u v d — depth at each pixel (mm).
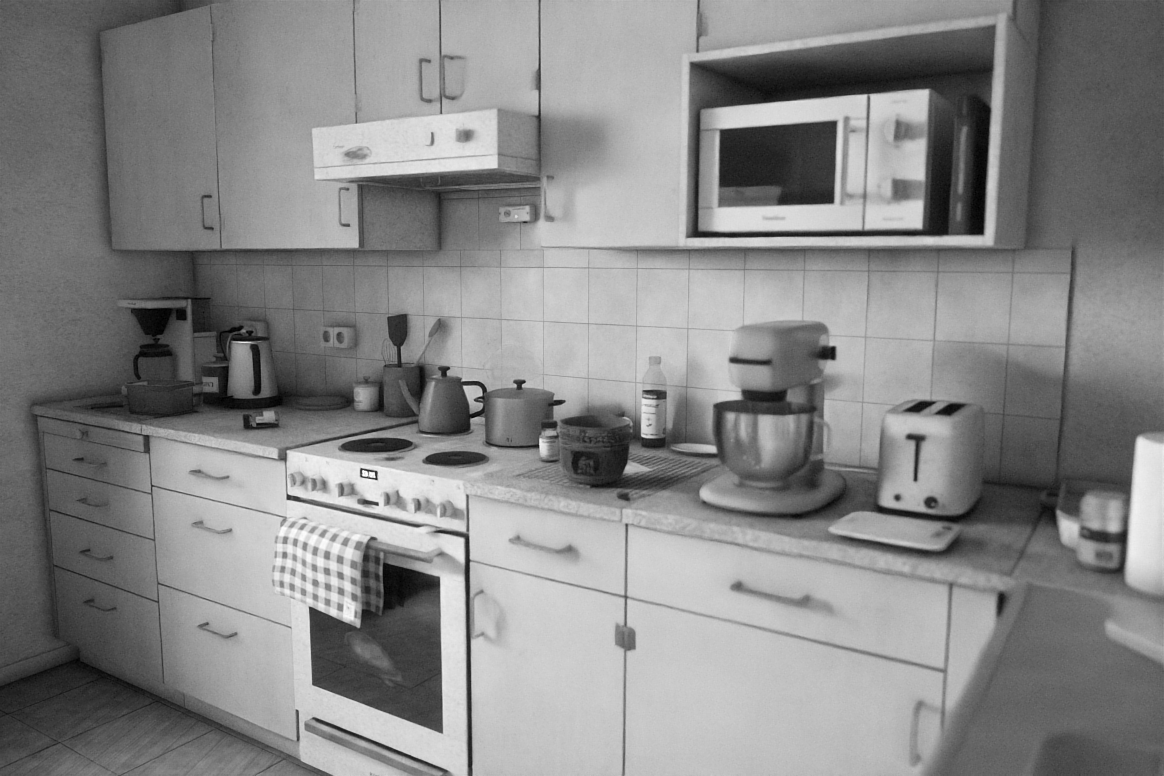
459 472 2060
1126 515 1376
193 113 2772
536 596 1903
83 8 2975
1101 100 1772
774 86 2050
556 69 2052
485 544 1963
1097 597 1283
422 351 2738
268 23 2548
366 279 2901
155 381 2833
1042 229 1852
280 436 2425
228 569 2475
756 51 1727
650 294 2352
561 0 2026
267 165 2614
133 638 2779
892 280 2019
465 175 2212
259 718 2474
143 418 2663
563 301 2501
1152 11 1710
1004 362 1913
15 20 2804
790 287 2148
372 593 2147
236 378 2868
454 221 2679
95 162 3049
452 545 2005
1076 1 1776
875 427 2075
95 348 3098
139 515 2685
